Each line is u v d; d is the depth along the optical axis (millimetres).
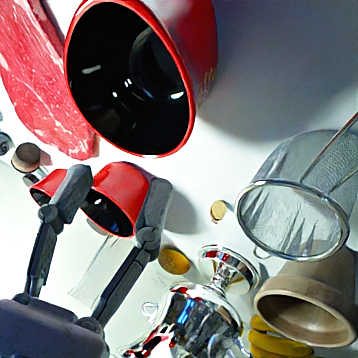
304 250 187
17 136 483
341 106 148
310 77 145
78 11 127
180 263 507
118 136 224
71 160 454
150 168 344
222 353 339
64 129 343
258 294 255
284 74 150
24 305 108
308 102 154
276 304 289
